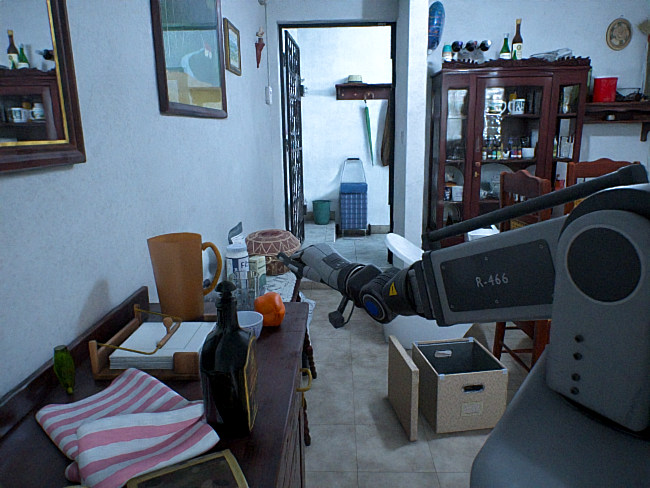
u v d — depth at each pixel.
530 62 3.100
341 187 5.679
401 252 2.767
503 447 0.356
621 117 3.561
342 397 2.389
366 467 1.894
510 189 2.267
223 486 0.576
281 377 0.874
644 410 0.348
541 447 0.355
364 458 1.945
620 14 3.416
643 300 0.333
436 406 2.074
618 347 0.354
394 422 2.180
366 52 5.633
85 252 1.012
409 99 3.106
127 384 0.827
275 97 3.686
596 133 3.600
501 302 0.502
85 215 1.013
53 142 0.877
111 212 1.128
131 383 0.825
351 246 4.700
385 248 4.600
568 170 2.868
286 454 0.909
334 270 0.833
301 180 4.780
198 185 1.820
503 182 2.335
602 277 0.354
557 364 0.401
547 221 0.447
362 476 1.845
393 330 2.902
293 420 1.047
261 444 0.689
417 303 0.657
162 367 0.886
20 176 0.810
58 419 0.733
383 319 0.749
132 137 1.246
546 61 3.106
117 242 1.156
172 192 1.538
